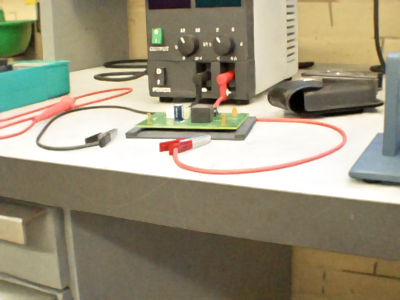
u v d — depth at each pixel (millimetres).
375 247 355
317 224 370
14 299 544
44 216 535
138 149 496
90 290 578
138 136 535
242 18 648
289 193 374
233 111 585
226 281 893
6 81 704
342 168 418
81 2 1112
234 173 414
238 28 653
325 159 443
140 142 520
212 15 661
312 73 759
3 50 1143
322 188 376
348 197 357
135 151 489
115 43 1226
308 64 1004
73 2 1091
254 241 989
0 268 584
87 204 457
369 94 611
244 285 964
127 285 640
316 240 372
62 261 548
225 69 690
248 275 977
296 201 373
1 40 1128
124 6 1243
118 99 760
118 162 457
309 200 369
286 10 813
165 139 528
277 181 395
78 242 556
